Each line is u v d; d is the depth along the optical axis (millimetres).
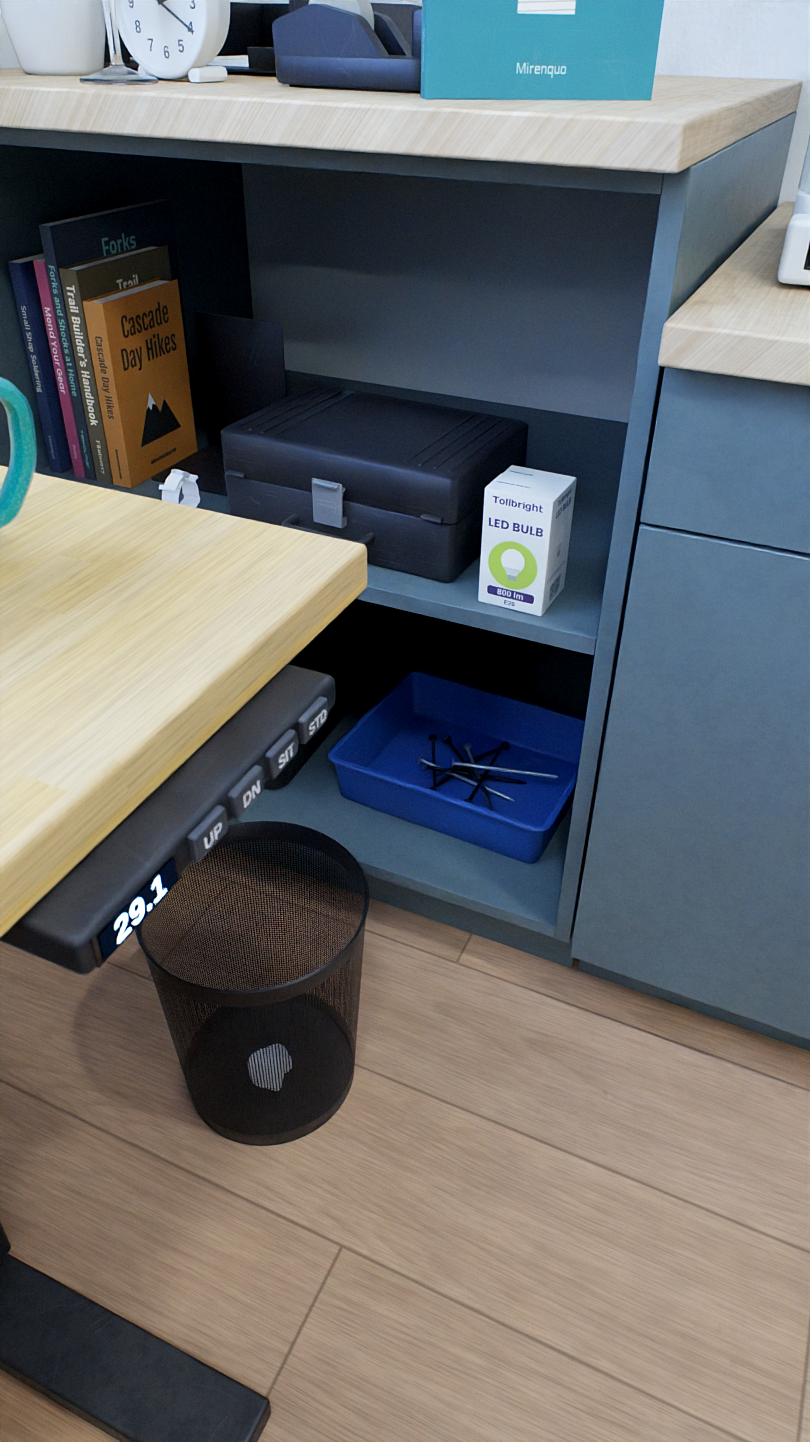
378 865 1173
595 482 1183
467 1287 896
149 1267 906
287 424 1012
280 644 419
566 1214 952
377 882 1264
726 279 793
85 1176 976
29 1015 1131
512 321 1356
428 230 1339
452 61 713
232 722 397
